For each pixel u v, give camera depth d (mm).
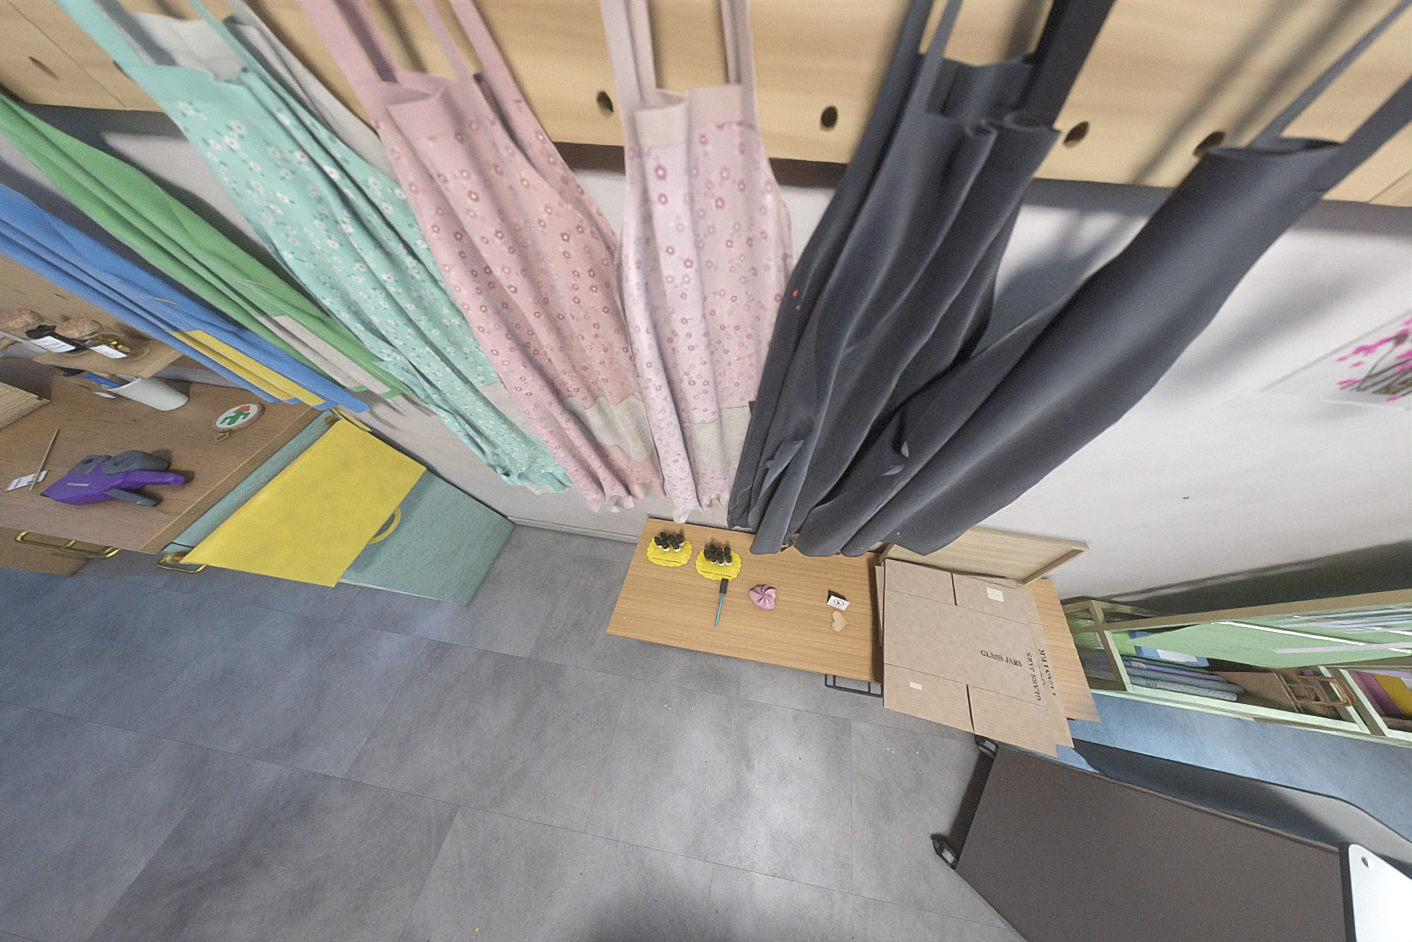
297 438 857
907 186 243
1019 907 787
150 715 1219
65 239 451
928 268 305
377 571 1081
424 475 1184
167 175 436
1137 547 884
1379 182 256
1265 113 237
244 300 524
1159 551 884
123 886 997
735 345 424
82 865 1018
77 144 369
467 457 1069
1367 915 444
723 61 256
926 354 383
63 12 291
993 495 587
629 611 1070
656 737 1211
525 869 1030
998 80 215
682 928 973
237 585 1473
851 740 1217
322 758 1163
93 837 1050
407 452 1112
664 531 1222
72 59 319
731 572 1142
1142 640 1139
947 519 731
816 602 1096
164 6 278
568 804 1111
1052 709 862
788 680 1316
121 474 707
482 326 372
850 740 1217
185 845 1044
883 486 581
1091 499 731
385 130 253
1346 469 547
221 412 856
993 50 232
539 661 1335
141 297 508
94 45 307
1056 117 211
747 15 192
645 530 1223
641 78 232
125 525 685
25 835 1050
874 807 1121
